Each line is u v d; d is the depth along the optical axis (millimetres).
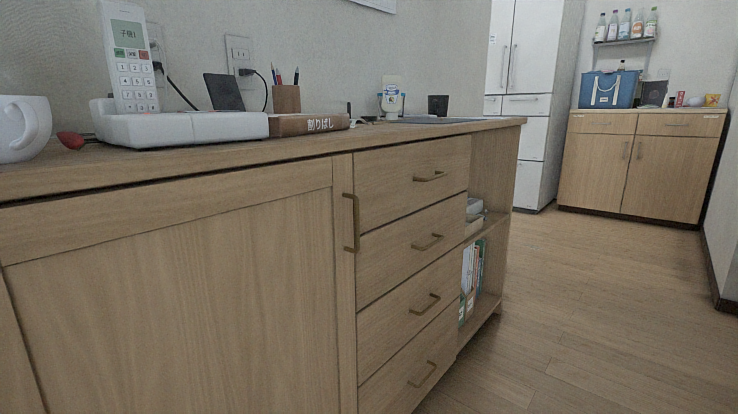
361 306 767
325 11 1120
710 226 2383
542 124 2983
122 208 388
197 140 493
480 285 1683
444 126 924
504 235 1596
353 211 699
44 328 359
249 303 547
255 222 530
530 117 3030
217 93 776
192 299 474
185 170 433
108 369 410
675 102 2859
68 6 659
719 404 1187
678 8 2872
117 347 414
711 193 2639
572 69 3291
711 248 2186
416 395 1062
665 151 2726
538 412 1160
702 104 2687
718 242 2022
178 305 461
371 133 703
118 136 465
